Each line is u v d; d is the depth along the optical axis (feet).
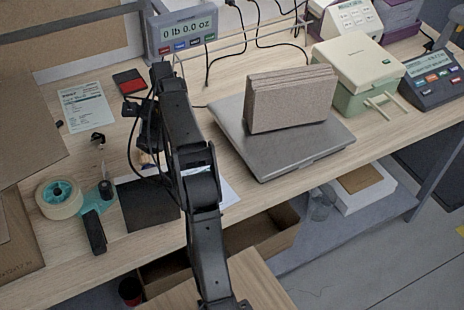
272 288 3.533
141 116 3.535
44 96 4.809
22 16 3.553
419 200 6.887
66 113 4.648
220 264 2.901
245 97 4.156
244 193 4.061
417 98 4.791
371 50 4.705
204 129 4.565
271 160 4.042
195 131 2.785
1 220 2.525
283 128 4.308
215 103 4.506
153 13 4.831
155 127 3.576
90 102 4.765
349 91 4.494
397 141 4.539
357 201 6.523
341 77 4.502
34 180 4.083
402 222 7.391
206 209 2.932
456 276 6.793
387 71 4.486
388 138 4.562
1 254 3.164
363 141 4.525
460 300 6.547
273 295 3.496
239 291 3.508
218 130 4.562
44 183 3.843
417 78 4.886
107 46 4.100
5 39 3.568
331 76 3.972
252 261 3.679
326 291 6.574
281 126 4.253
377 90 4.570
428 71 4.957
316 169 4.269
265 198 4.032
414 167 8.129
